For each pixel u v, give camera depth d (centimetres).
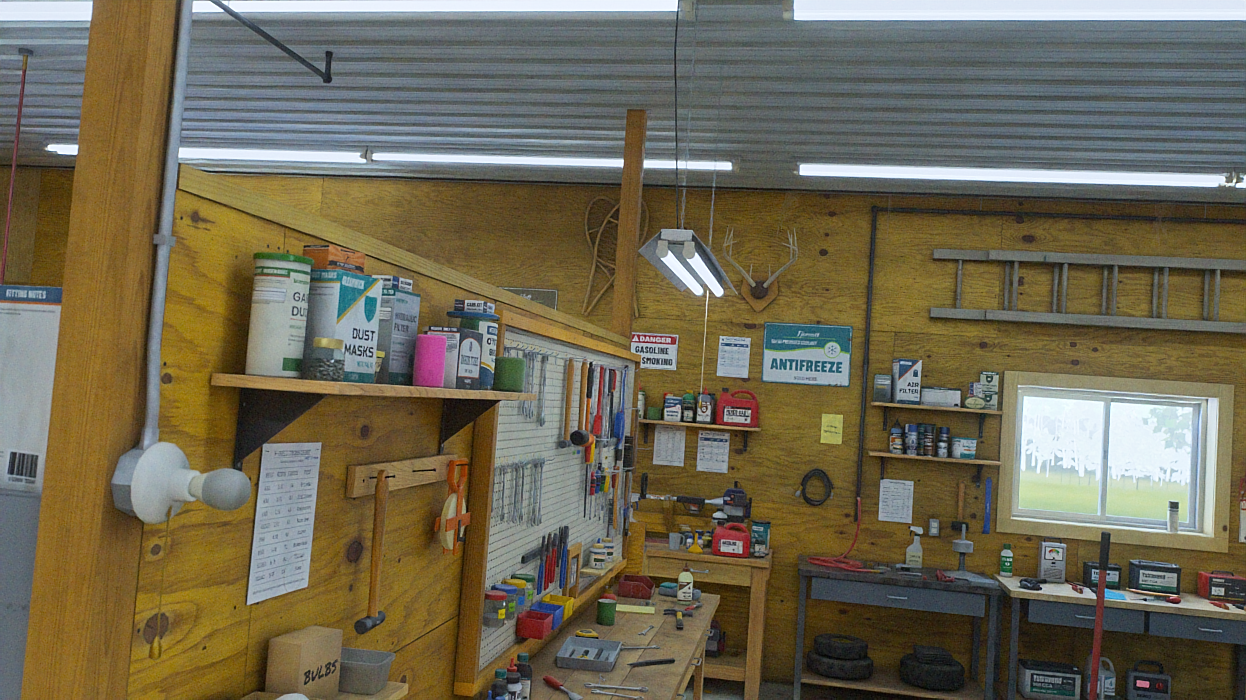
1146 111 480.6
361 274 180.9
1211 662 637.8
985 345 676.1
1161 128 501.8
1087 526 655.0
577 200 735.7
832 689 679.2
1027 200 677.3
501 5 383.1
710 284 414.8
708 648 665.4
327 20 437.1
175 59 146.8
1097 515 670.5
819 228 701.8
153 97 143.4
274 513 182.2
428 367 201.8
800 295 701.1
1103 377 659.3
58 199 816.8
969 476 672.3
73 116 644.3
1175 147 536.3
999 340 674.6
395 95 544.8
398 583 241.7
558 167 648.1
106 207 141.1
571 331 399.1
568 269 733.4
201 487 139.7
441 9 388.7
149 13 141.9
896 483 680.5
